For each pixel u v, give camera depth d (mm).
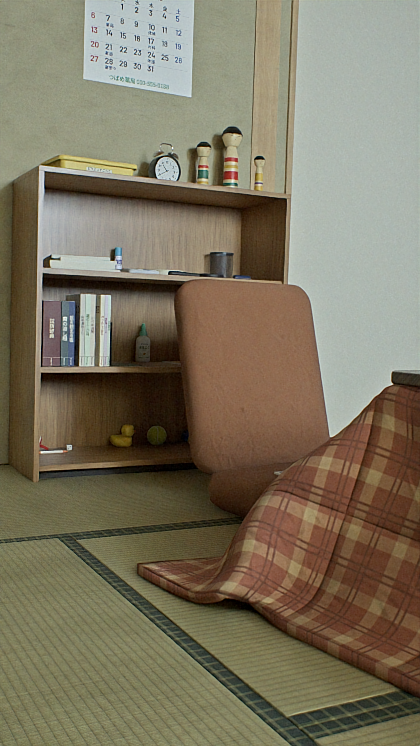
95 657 1120
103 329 2374
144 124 2663
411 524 1216
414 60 3203
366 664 1097
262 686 1047
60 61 2522
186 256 2750
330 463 1310
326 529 1282
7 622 1236
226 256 2793
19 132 2481
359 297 3169
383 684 1065
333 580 1262
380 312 3221
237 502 1912
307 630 1187
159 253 2704
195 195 2566
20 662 1096
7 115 2461
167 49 2677
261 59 2835
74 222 2564
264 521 1314
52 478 2329
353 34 3064
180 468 2518
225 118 2795
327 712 983
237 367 2144
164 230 2706
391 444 1276
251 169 2850
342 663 1126
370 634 1164
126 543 1687
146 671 1081
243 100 2821
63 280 2562
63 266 2282
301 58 2968
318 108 3018
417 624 1139
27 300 2320
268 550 1293
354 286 3154
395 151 3195
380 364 3241
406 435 1269
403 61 3179
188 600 1349
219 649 1160
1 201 2472
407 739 925
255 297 2221
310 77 2992
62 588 1397
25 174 2337
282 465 2104
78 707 976
